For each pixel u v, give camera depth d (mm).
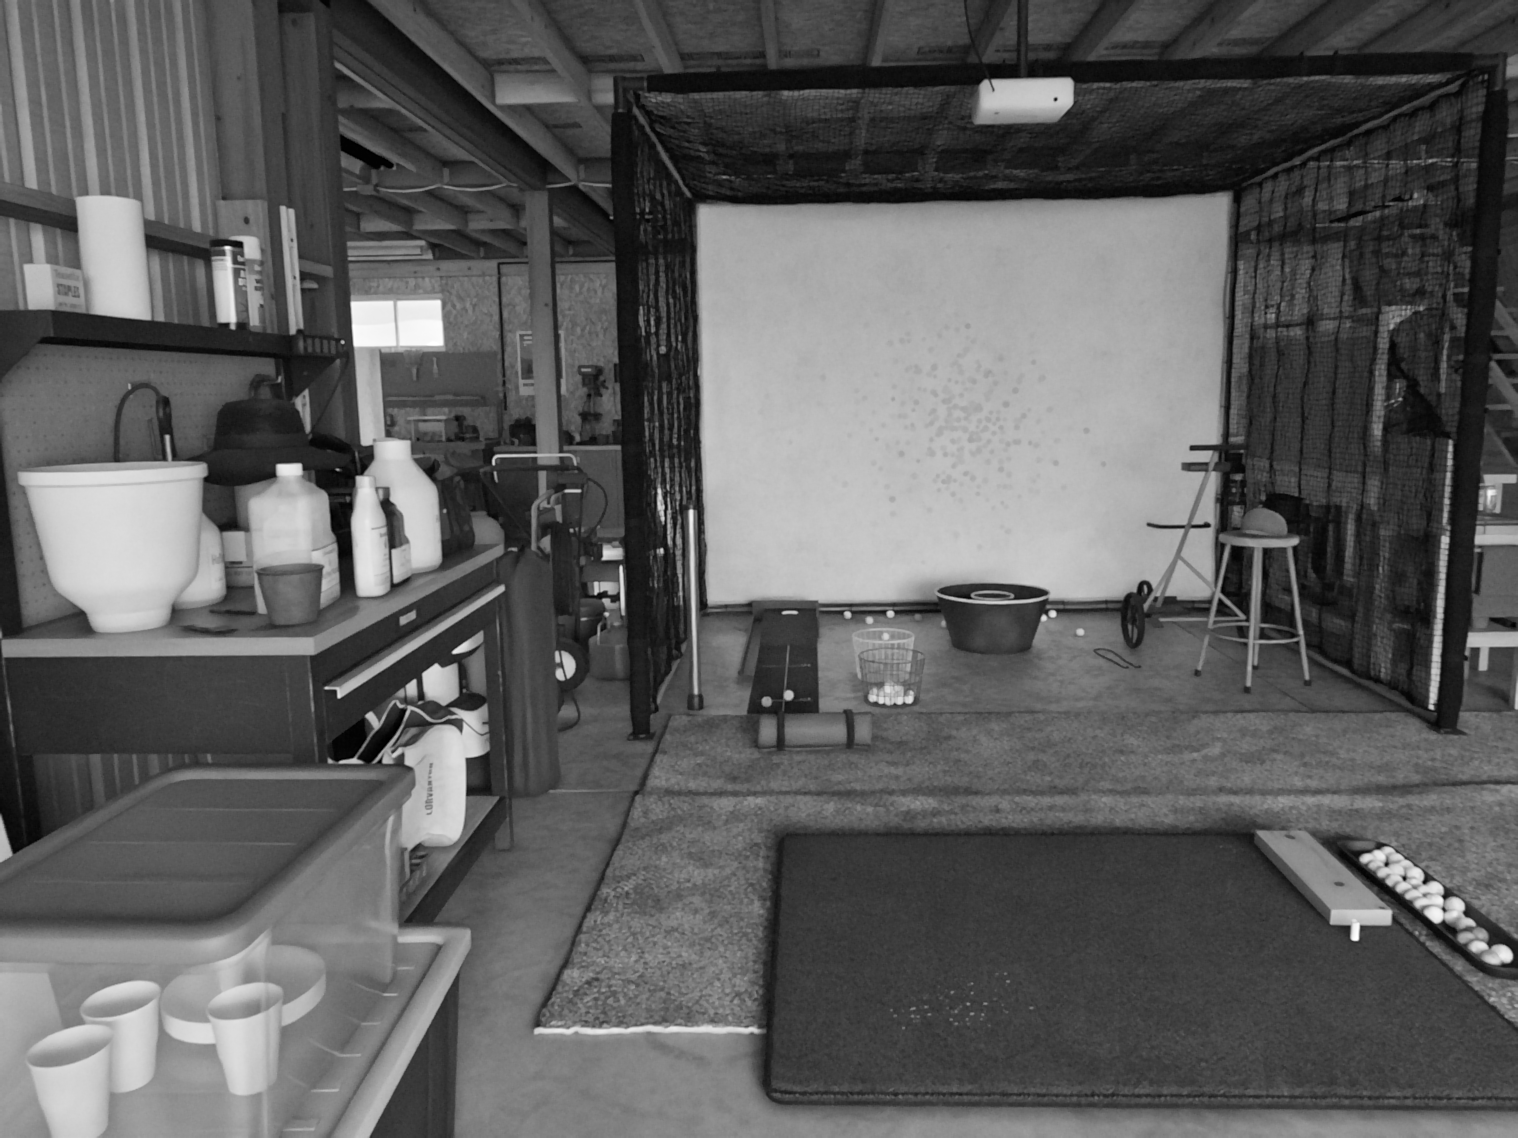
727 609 6668
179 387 2590
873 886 2909
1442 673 4178
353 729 3995
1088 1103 2044
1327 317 5370
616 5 4156
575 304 10615
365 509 2323
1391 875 2888
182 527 2031
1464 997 2343
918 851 3126
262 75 3280
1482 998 2344
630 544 4183
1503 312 7874
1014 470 6489
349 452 3312
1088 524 6536
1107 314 6338
